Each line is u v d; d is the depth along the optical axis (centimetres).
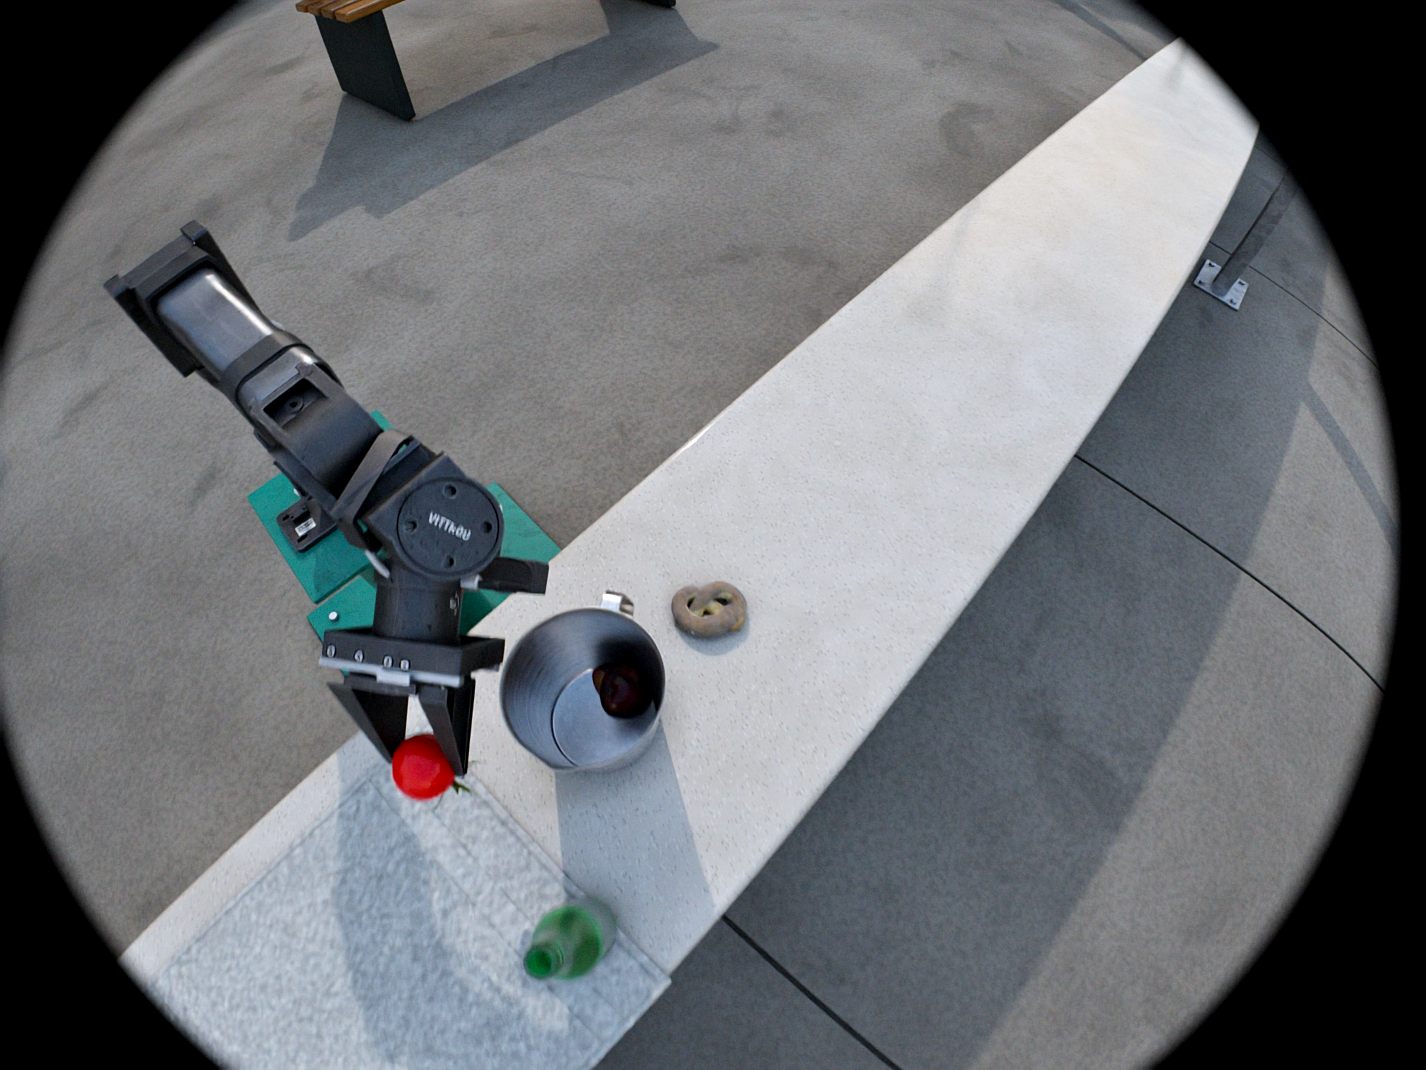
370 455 36.1
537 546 137.1
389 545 34.4
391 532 32.0
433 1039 53.0
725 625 71.3
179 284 39.1
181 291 39.0
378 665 38.2
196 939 56.0
